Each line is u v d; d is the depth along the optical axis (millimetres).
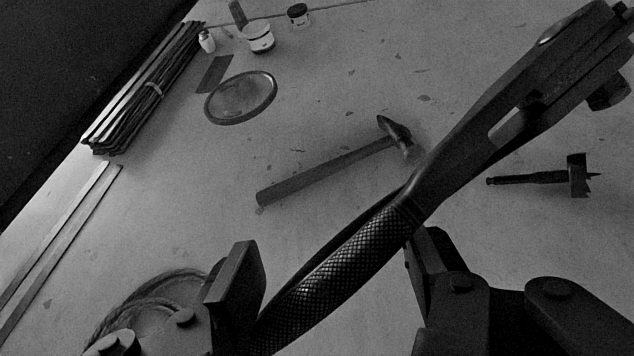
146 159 757
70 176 798
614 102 111
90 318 536
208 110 659
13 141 2250
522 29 680
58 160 2358
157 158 748
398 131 560
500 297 84
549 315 70
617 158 462
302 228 531
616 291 370
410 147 525
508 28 694
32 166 2355
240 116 613
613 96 110
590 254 399
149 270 563
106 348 85
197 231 586
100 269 593
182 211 626
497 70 628
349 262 105
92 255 620
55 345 523
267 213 569
